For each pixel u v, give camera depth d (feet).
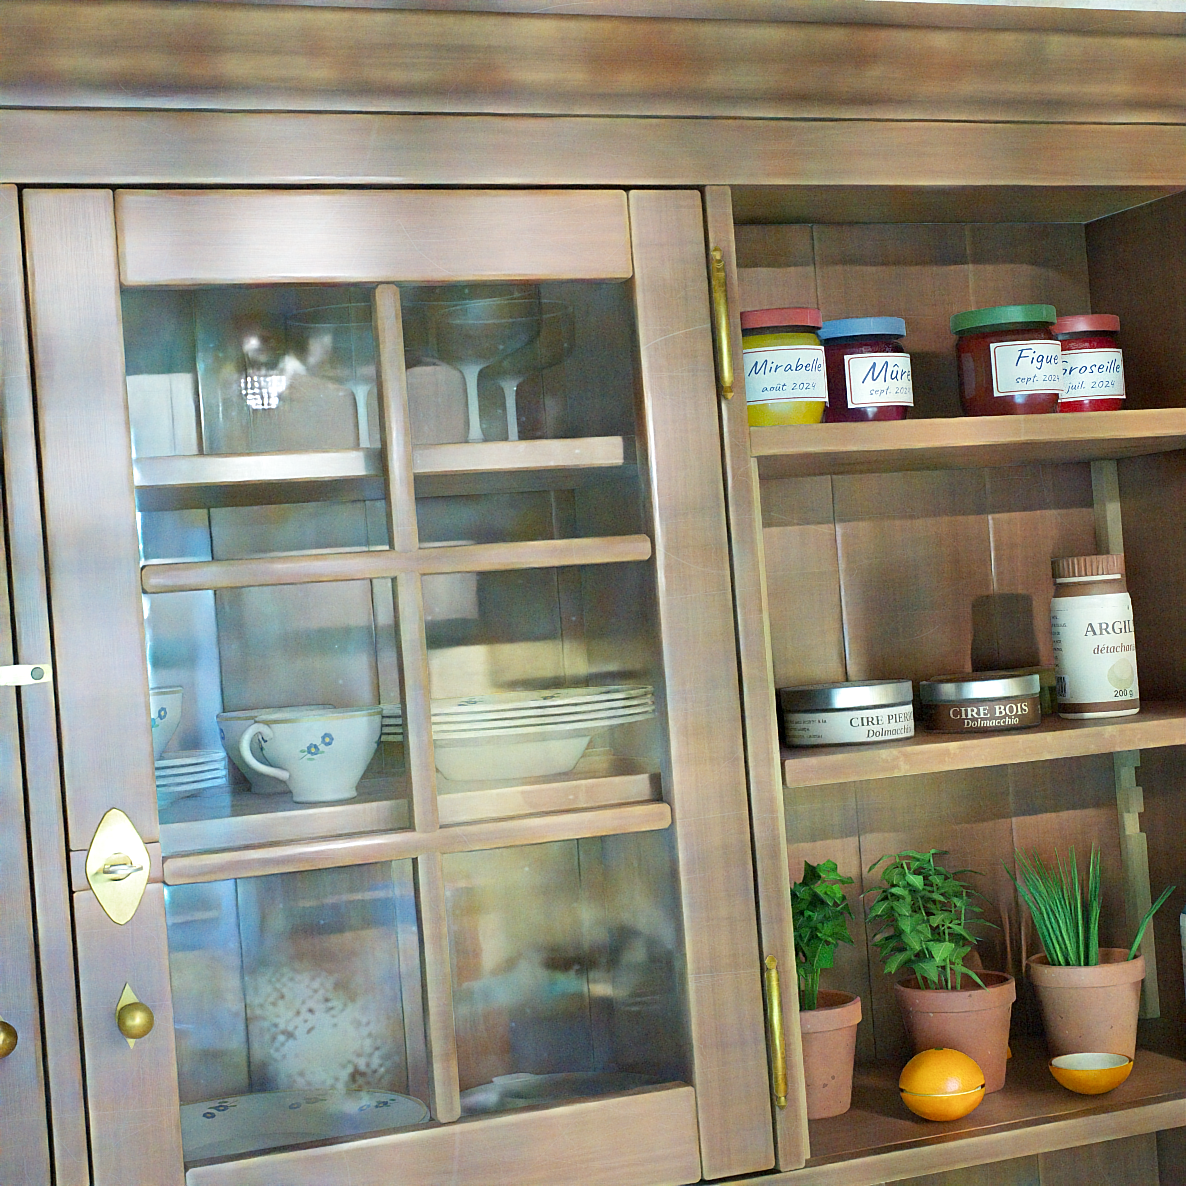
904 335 5.725
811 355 5.343
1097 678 5.712
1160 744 5.502
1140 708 6.018
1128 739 5.467
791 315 5.325
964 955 5.643
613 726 5.135
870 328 5.631
